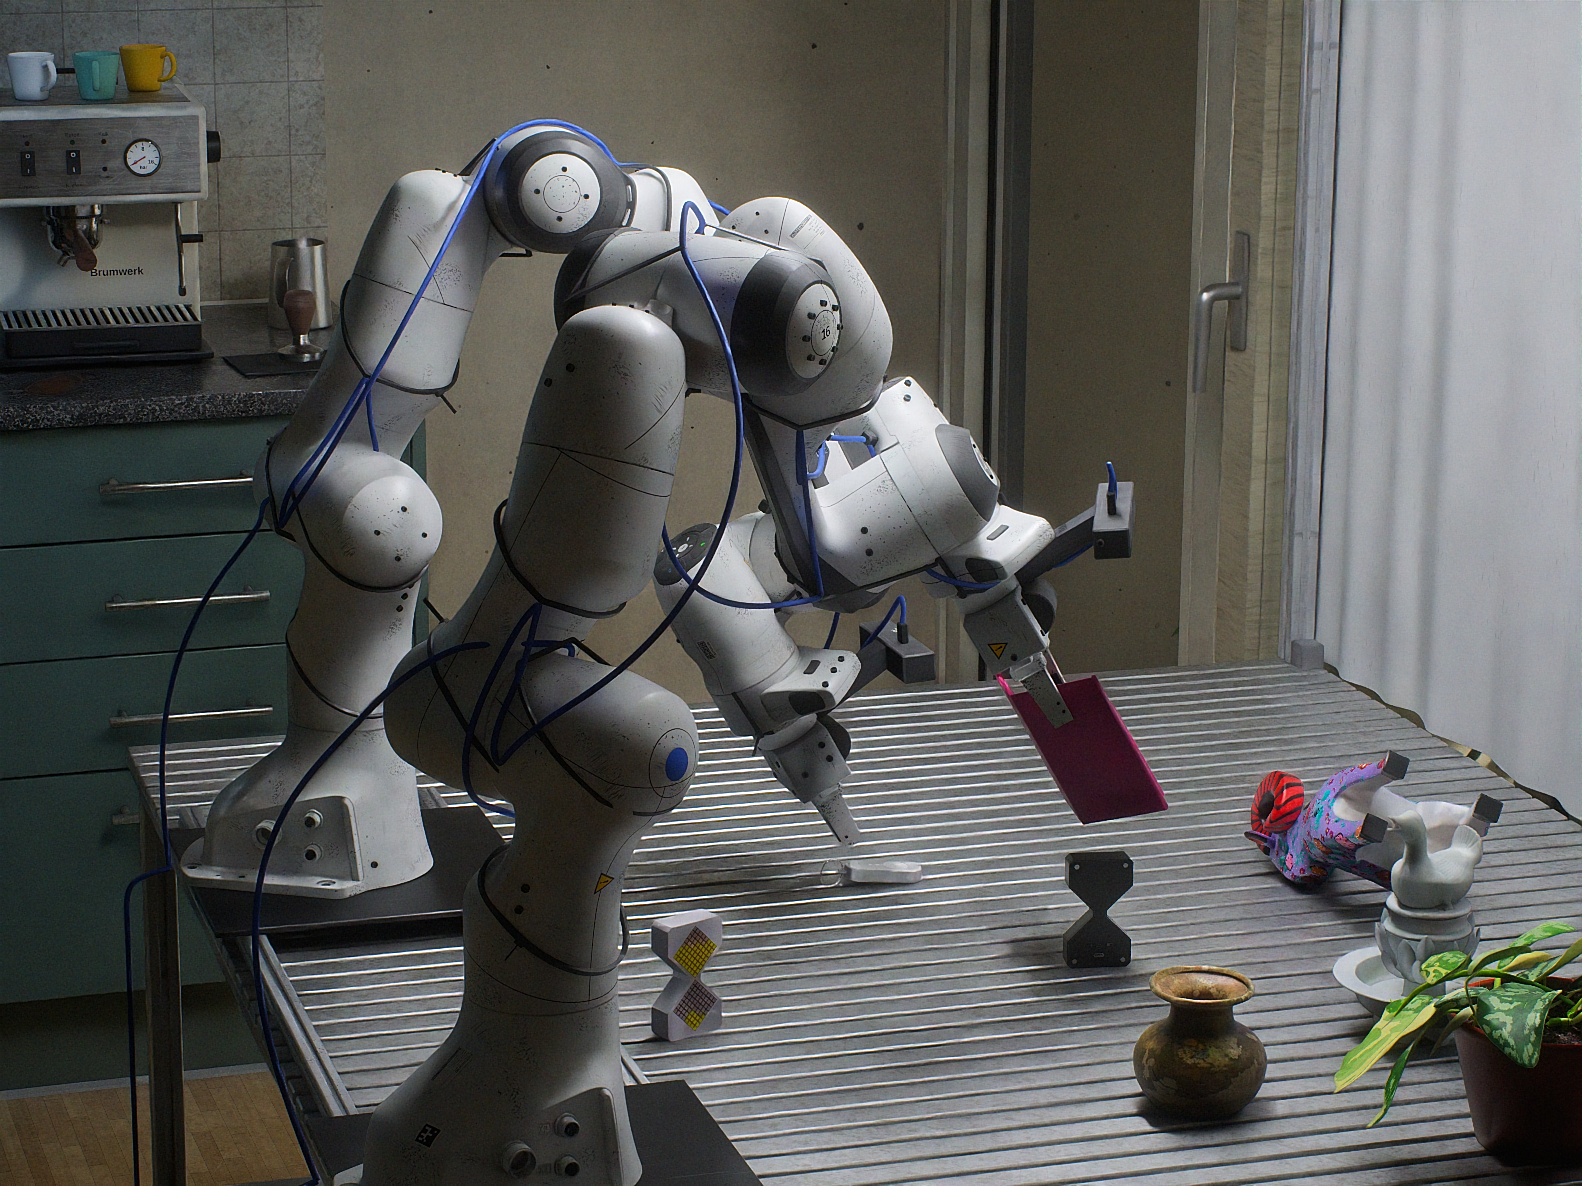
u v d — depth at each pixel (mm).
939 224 5580
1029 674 3214
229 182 5233
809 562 3066
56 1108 4862
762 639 3388
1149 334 5726
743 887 3500
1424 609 4027
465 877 3439
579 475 2660
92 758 4753
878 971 3287
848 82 5486
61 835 4764
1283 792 3501
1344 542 4186
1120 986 3255
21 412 4603
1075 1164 2882
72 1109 4859
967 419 5578
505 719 2659
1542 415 3729
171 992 3955
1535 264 3727
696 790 3785
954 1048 3112
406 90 5290
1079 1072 3063
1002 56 5455
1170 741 3959
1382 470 4093
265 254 5272
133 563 4710
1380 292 4063
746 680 3389
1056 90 5588
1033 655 3218
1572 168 3648
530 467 2679
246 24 5190
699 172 5449
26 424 4609
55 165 4744
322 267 5083
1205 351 4601
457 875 3445
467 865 3472
